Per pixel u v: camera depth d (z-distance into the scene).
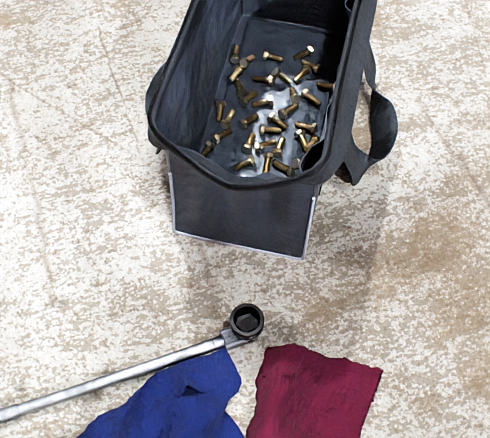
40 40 1.104
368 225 0.958
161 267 0.933
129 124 1.032
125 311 0.906
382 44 1.096
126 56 1.087
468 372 0.868
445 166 0.998
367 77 0.980
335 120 0.735
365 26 0.821
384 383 0.863
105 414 0.802
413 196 0.977
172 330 0.895
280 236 0.897
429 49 1.092
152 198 0.978
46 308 0.908
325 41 1.090
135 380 0.867
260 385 0.855
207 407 0.820
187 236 0.952
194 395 0.833
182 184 0.860
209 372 0.849
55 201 0.977
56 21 1.122
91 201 0.976
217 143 1.002
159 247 0.945
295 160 0.965
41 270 0.931
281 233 0.890
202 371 0.847
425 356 0.877
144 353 0.882
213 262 0.936
